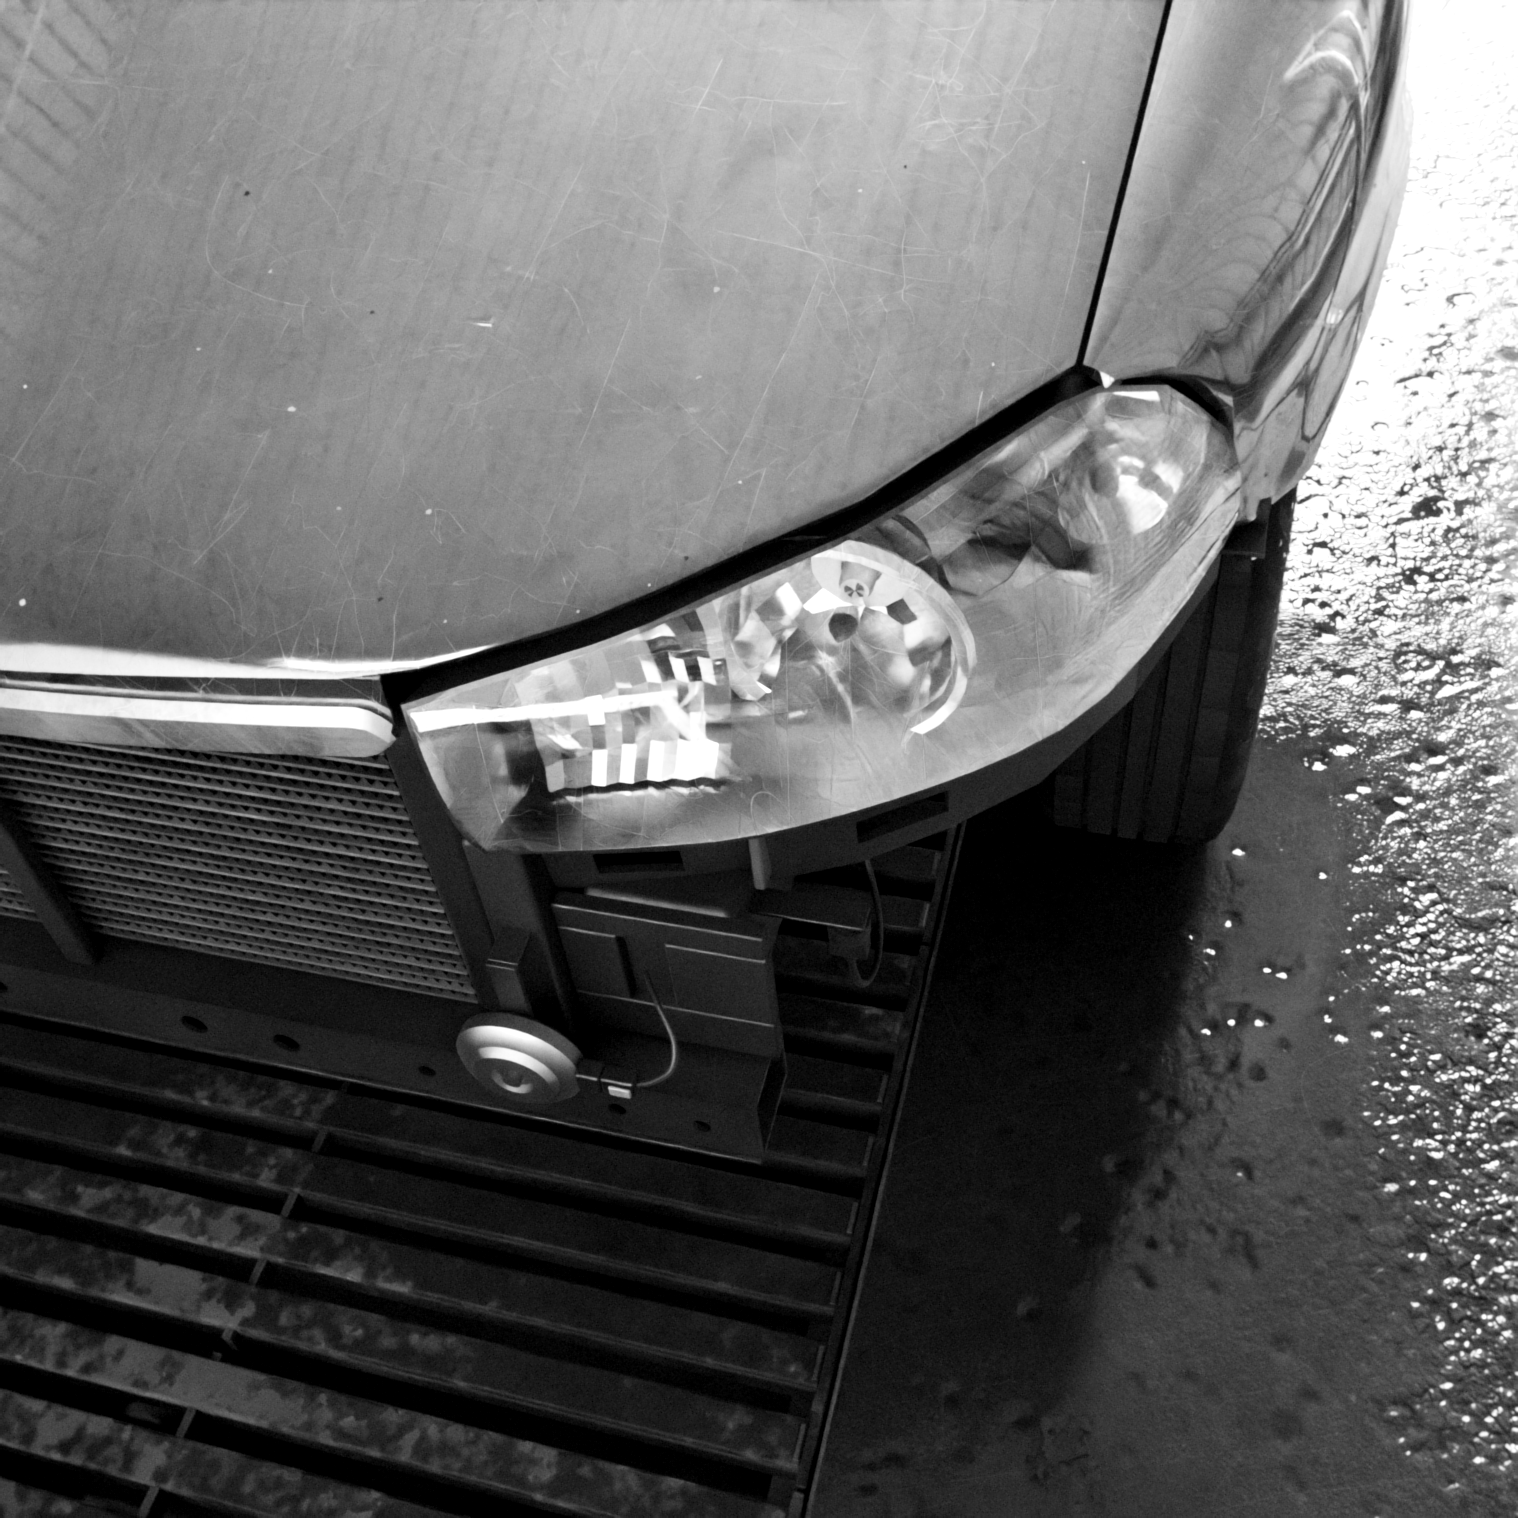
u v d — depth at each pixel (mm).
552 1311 1315
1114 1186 1342
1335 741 1632
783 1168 1409
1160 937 1500
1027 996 1472
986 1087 1414
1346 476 1897
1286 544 1184
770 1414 1243
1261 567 1166
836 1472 1213
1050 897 1541
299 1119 1457
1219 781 1271
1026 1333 1269
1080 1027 1444
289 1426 1272
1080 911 1526
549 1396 1268
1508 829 1541
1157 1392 1229
